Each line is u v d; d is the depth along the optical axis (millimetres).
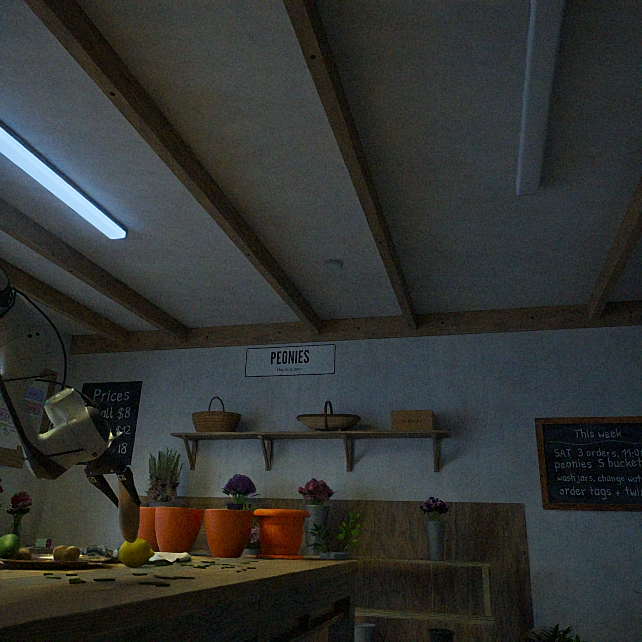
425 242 3570
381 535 4267
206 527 2329
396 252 3710
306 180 2978
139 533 2509
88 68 2101
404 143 2670
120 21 2072
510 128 2548
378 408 4597
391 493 4354
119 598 939
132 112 2319
